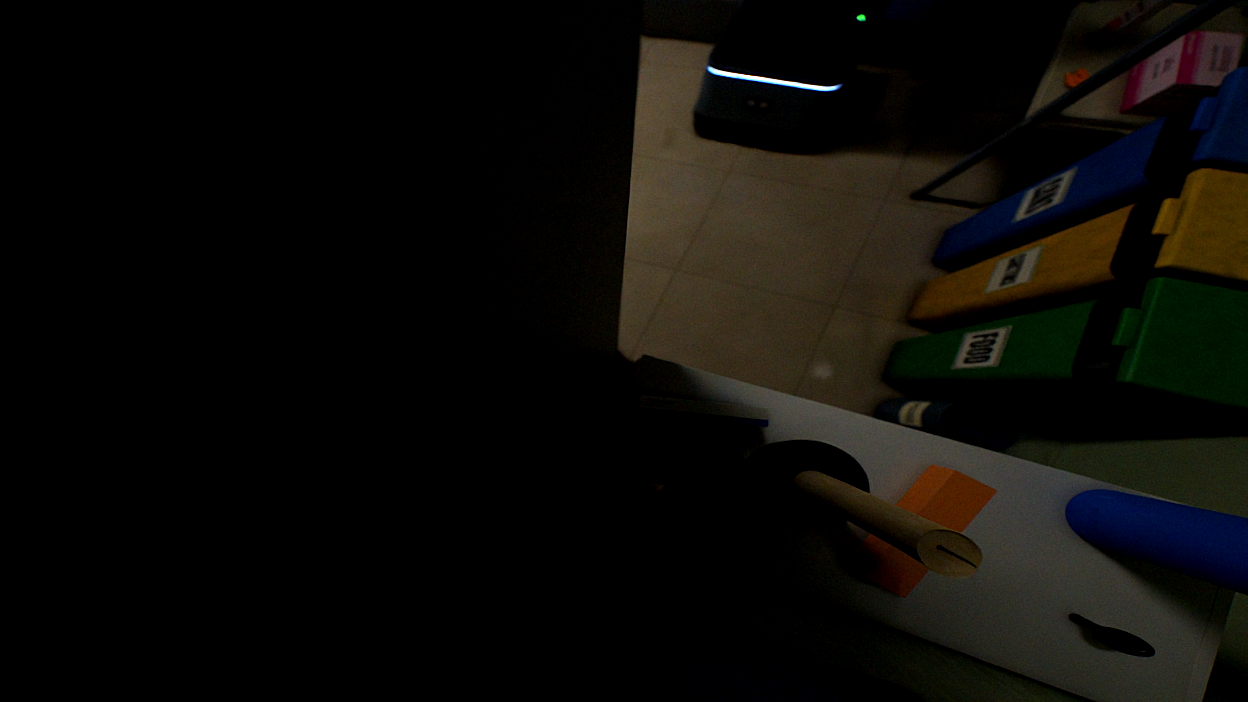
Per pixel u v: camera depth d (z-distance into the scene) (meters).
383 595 0.148
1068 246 0.629
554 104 0.085
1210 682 0.431
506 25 0.060
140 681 0.056
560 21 0.072
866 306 0.974
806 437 0.369
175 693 0.065
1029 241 0.768
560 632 0.100
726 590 0.311
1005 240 0.789
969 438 0.786
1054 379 0.555
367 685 0.142
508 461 0.267
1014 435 0.713
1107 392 0.531
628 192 0.200
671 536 0.367
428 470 0.126
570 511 0.385
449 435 0.128
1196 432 0.535
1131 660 0.306
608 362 0.915
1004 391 0.685
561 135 0.096
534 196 0.099
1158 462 0.555
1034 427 0.735
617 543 0.340
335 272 0.053
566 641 0.094
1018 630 0.319
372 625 0.154
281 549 0.072
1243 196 0.483
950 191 1.003
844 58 0.841
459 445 0.144
